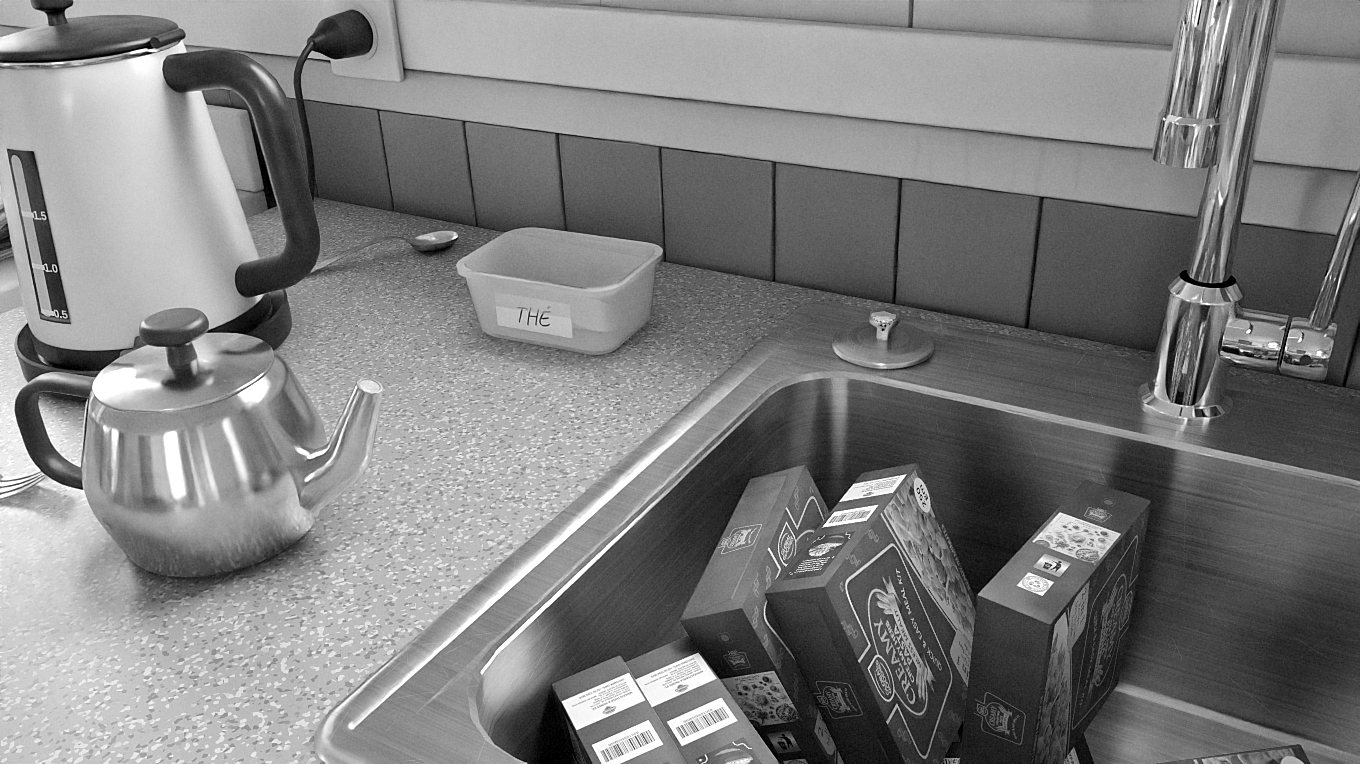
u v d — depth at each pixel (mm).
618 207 962
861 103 793
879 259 859
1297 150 670
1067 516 612
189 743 482
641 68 871
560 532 601
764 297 870
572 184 977
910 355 757
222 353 585
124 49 700
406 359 798
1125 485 684
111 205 719
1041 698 559
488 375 772
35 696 511
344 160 1104
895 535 624
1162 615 702
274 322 812
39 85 689
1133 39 710
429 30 959
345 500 642
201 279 762
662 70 862
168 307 752
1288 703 682
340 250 991
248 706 500
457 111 1005
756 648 573
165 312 575
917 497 651
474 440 696
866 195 843
